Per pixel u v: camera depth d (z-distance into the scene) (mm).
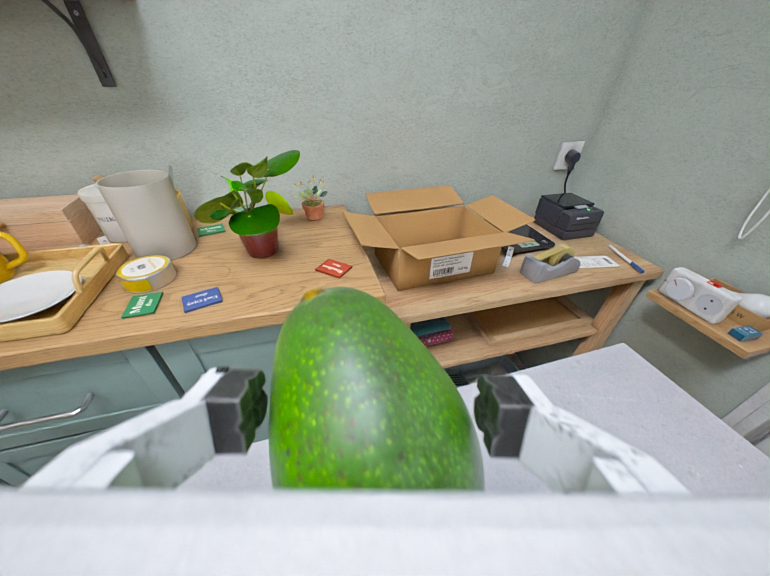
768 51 600
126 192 526
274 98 691
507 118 862
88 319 478
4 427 472
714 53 674
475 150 893
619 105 882
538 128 905
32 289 514
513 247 816
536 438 78
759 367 682
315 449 75
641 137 840
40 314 477
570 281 764
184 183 742
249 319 495
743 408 716
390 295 705
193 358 537
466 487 81
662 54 765
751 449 372
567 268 768
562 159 974
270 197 560
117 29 565
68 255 599
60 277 532
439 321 900
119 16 557
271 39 631
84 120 627
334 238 711
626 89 858
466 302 689
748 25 619
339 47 668
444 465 77
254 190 556
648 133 822
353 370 82
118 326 467
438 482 75
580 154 949
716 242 720
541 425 76
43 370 473
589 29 782
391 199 834
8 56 549
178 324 473
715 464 357
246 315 492
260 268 603
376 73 715
